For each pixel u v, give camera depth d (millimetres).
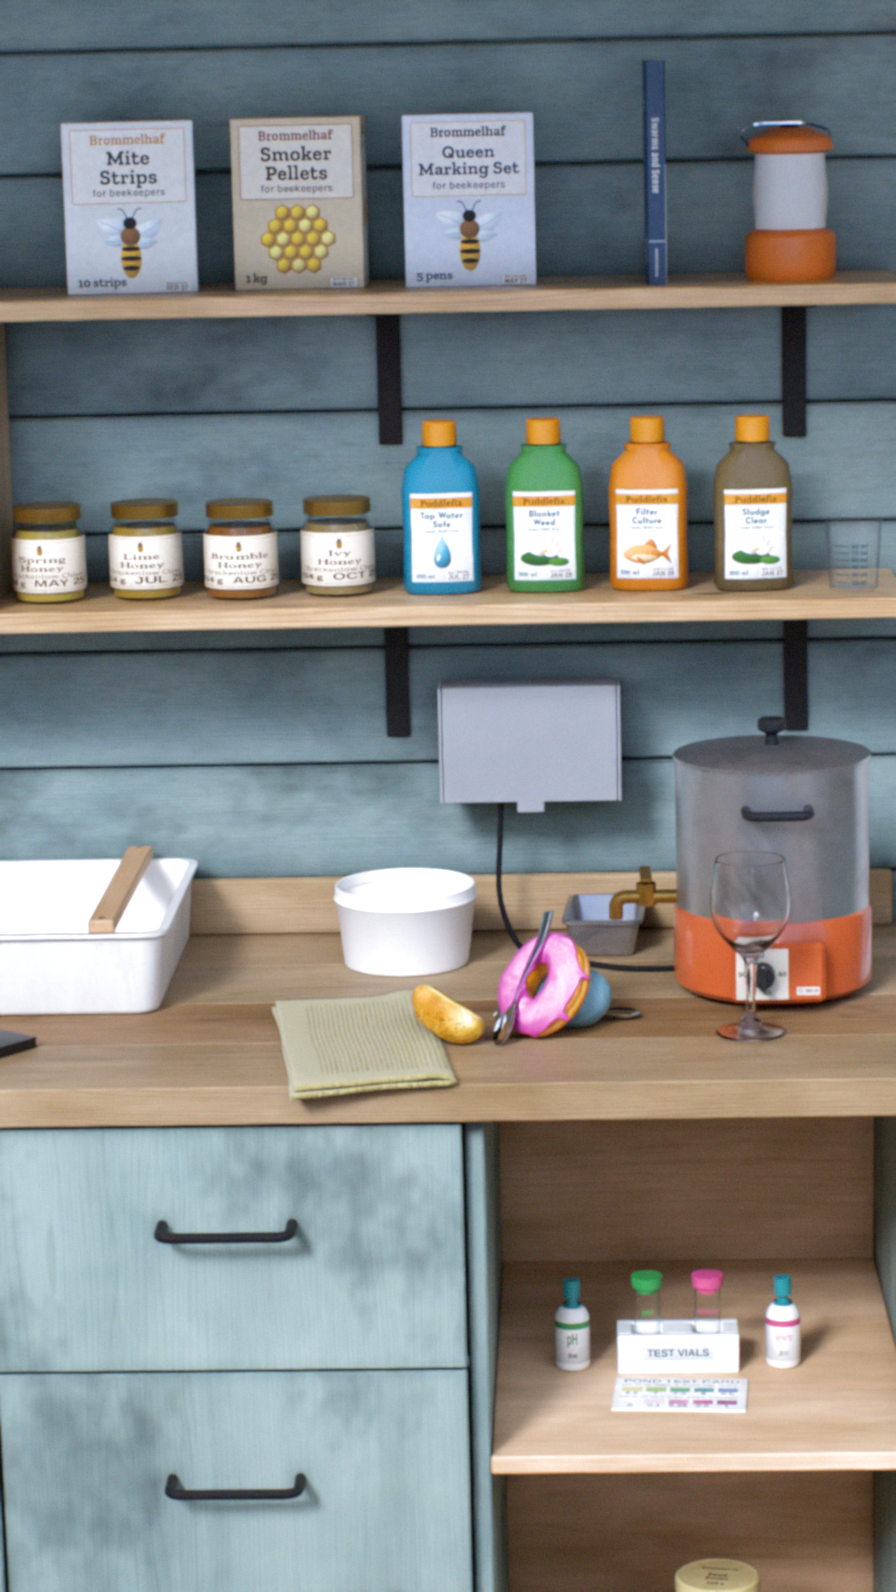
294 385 3872
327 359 3866
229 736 3949
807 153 3659
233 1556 3494
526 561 3758
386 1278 3435
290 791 3959
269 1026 3599
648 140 3636
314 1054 3456
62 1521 3493
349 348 3863
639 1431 3542
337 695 3936
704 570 3898
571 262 3838
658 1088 3380
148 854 3920
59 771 3963
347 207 3707
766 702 3924
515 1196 4029
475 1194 3437
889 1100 3375
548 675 3925
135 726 3950
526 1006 3519
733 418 3865
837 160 3810
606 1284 3963
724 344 3850
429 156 3686
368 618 3701
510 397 3868
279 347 3865
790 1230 4028
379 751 3947
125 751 3956
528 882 3947
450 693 3836
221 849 3974
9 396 3884
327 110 3815
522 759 3847
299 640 3926
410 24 3795
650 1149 4014
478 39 3797
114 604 3759
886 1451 3477
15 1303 3451
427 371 3865
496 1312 3774
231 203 3836
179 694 3941
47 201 3842
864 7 3777
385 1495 3477
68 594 3765
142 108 3820
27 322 3868
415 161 3687
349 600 3749
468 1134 3425
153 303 3645
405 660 3921
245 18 3798
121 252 3715
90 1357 3459
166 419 3883
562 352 3857
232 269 3850
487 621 3698
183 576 3796
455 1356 3448
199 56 3808
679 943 3661
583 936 3835
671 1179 4020
